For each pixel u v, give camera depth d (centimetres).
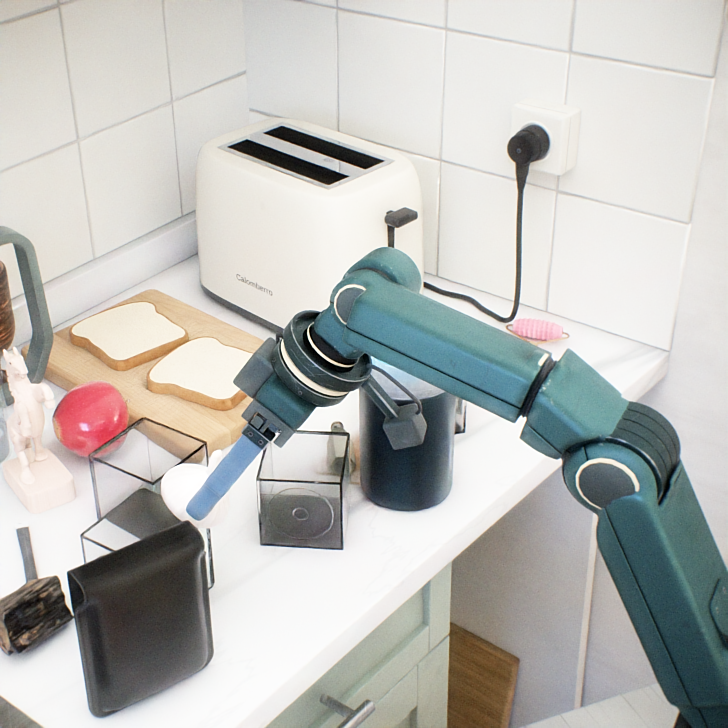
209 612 102.1
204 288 157.3
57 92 144.3
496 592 173.6
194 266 165.5
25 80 140.5
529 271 149.9
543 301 150.5
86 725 100.2
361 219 136.9
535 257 148.5
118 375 139.8
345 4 151.2
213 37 160.0
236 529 119.5
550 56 136.2
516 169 137.4
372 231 138.4
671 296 139.0
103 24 146.2
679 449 81.9
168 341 143.0
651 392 146.7
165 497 102.2
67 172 149.2
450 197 152.9
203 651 102.1
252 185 142.1
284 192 138.7
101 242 157.0
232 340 145.1
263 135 151.0
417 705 131.3
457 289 156.9
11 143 141.8
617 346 143.8
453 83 145.7
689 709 86.0
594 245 142.5
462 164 149.7
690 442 146.2
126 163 155.8
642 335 143.5
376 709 124.5
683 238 135.1
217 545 117.7
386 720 127.0
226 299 153.8
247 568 114.8
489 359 80.4
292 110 164.0
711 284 135.9
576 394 80.4
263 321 149.8
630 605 83.3
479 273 155.0
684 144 130.5
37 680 104.5
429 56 146.4
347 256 138.0
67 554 117.7
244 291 150.3
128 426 134.5
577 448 80.3
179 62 157.0
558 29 134.3
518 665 175.8
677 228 135.0
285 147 147.5
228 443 130.5
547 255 147.3
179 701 101.8
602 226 140.8
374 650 122.0
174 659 100.0
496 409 81.3
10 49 137.8
